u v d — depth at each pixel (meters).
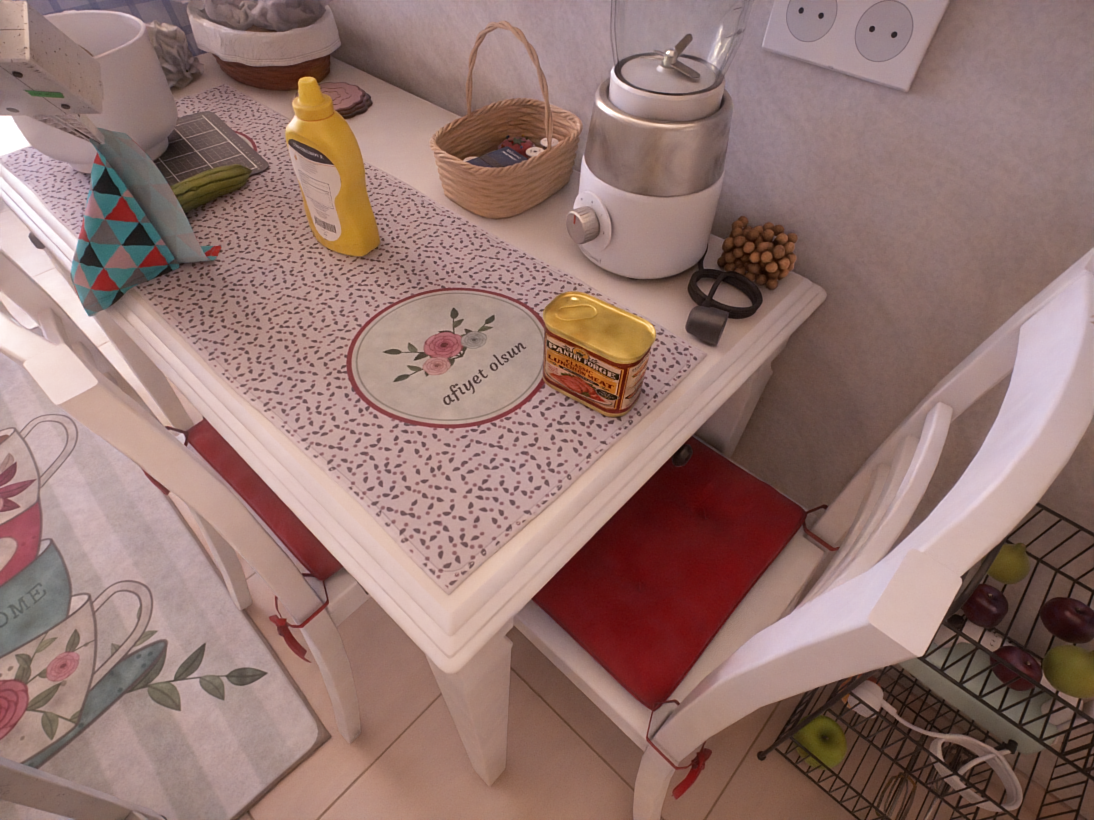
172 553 1.308
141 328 0.683
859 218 0.692
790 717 1.048
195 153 0.910
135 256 0.685
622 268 0.710
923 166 0.620
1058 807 0.973
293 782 1.041
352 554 0.510
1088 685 0.610
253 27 1.070
